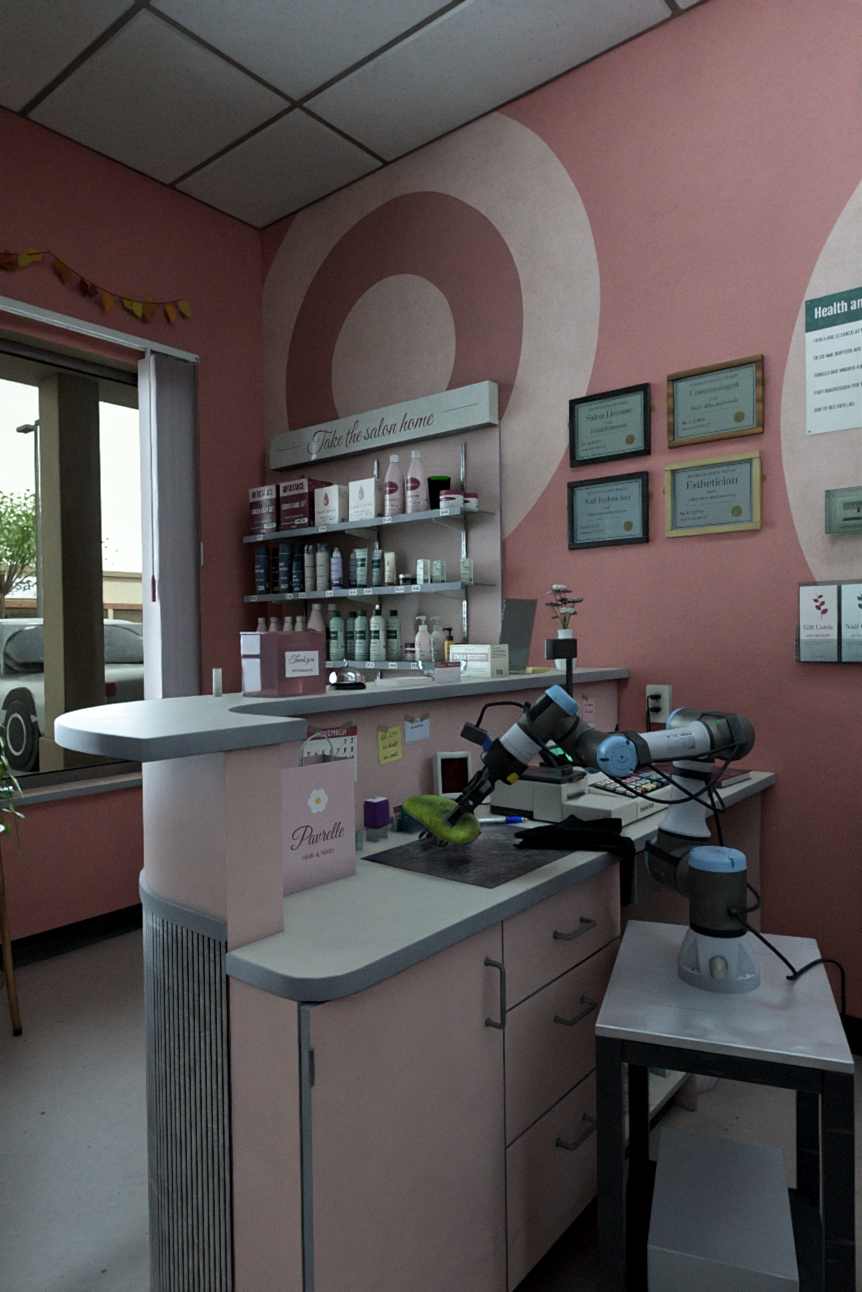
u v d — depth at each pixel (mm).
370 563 3356
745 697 2411
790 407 2315
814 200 2264
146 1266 1514
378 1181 1072
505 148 2912
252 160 3212
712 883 1284
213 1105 1097
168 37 2550
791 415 2314
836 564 2247
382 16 2476
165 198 3394
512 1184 1319
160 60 2649
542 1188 1391
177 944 1148
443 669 1982
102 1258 1535
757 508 2361
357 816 1720
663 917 2013
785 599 2334
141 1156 1836
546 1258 1519
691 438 2481
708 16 2441
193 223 3500
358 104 2880
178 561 3292
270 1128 1027
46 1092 2101
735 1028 1152
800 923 2325
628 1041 1157
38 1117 1992
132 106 2872
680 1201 1312
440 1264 1173
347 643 3299
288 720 1151
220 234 3608
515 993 1327
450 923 1169
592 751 1299
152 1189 1231
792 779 2331
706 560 2478
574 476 2761
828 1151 1069
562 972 1445
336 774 1384
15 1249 1561
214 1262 1105
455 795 1841
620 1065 1159
